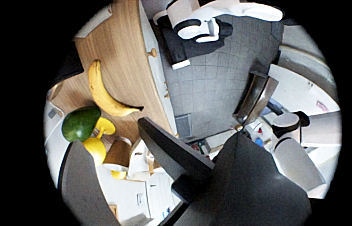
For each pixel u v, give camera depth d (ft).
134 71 0.308
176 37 1.147
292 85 1.788
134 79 0.343
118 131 0.574
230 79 3.236
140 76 0.347
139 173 1.123
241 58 2.349
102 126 0.414
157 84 0.835
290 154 0.210
